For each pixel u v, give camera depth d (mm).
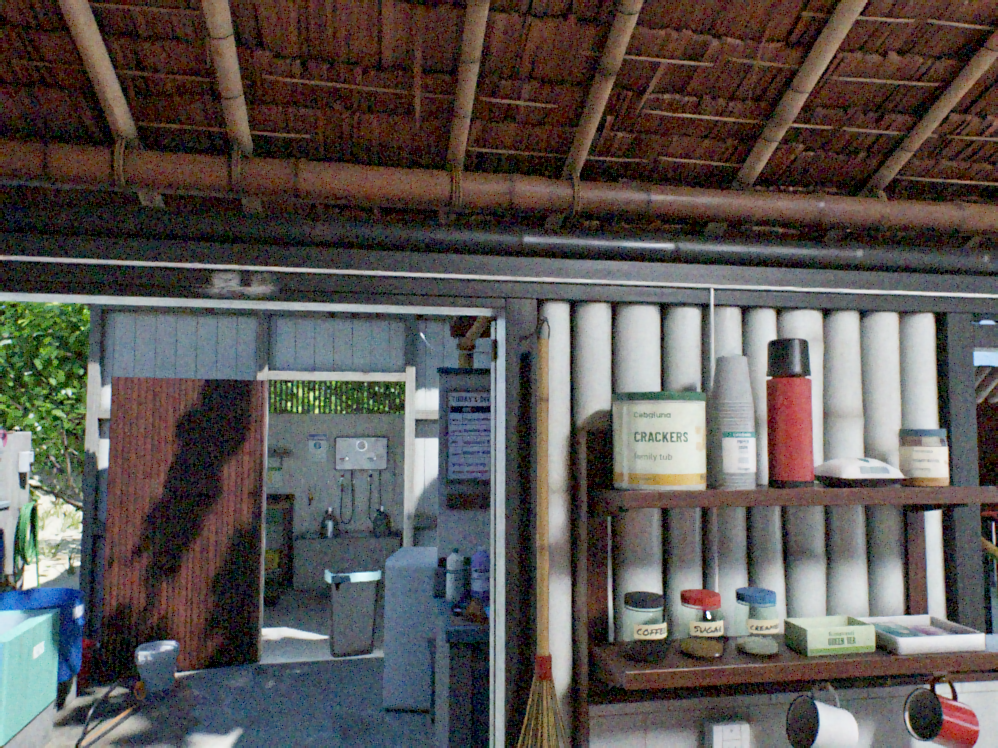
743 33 1238
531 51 1231
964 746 1278
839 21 1200
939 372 1518
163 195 1445
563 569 1336
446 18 1164
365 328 5571
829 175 1541
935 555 1473
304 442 7973
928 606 1463
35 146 1245
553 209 1417
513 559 1311
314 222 1293
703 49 1249
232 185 1294
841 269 1490
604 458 1351
